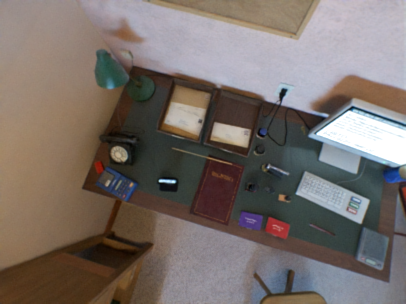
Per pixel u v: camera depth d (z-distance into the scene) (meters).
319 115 1.132
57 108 0.873
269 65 0.858
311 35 0.663
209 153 1.075
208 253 1.668
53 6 0.736
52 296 0.757
